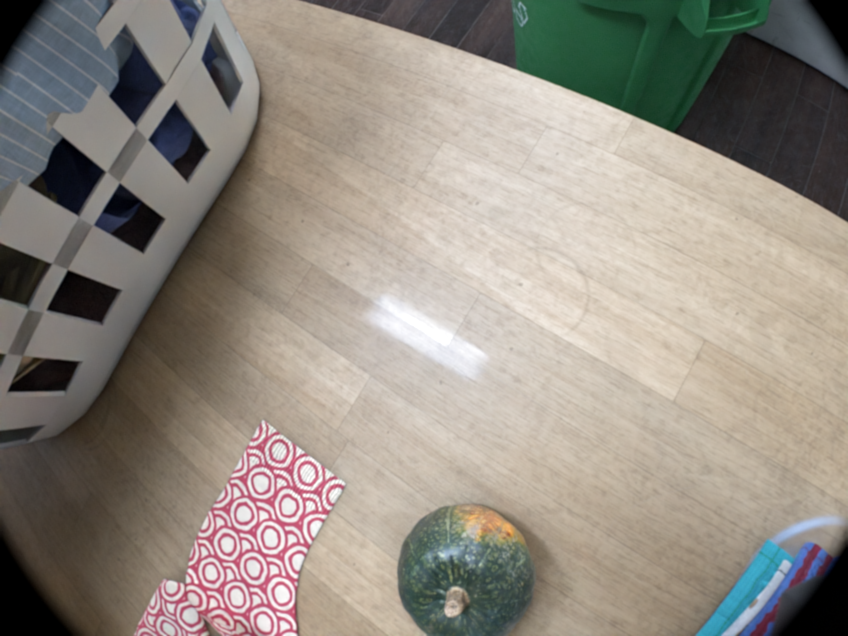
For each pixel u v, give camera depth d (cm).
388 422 26.6
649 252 25.5
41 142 18.3
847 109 116.1
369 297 28.8
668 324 24.4
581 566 22.5
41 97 17.2
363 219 30.2
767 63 125.6
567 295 26.0
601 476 23.4
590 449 23.8
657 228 25.7
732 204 25.0
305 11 36.4
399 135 31.2
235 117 30.4
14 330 21.8
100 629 27.6
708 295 24.2
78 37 17.0
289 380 28.7
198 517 27.9
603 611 21.7
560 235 27.0
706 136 125.1
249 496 27.2
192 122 26.7
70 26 16.3
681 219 25.5
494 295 27.0
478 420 25.5
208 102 27.3
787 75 123.2
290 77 34.8
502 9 151.7
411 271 28.6
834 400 21.3
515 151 28.9
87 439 31.4
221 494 27.8
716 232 24.9
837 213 111.2
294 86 34.5
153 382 31.1
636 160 27.0
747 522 21.1
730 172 25.5
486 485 24.6
